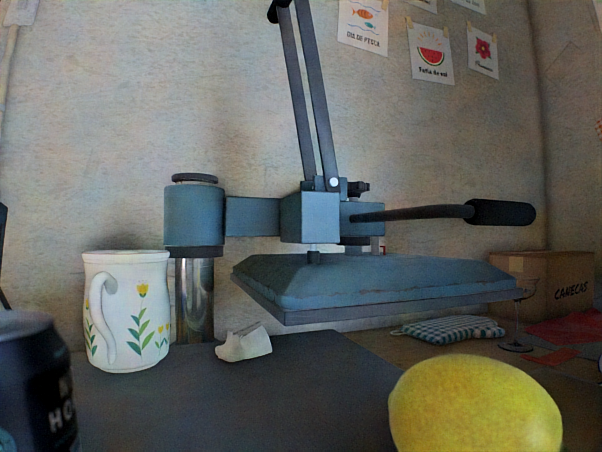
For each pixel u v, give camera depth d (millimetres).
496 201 377
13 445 91
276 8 578
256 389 286
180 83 708
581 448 321
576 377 515
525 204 396
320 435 217
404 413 163
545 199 1168
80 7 626
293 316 341
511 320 923
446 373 162
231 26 748
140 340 307
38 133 604
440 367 168
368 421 233
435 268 446
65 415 113
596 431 347
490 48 1070
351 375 316
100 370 311
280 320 351
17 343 101
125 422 222
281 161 792
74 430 119
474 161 1027
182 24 707
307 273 382
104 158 652
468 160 1017
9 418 92
